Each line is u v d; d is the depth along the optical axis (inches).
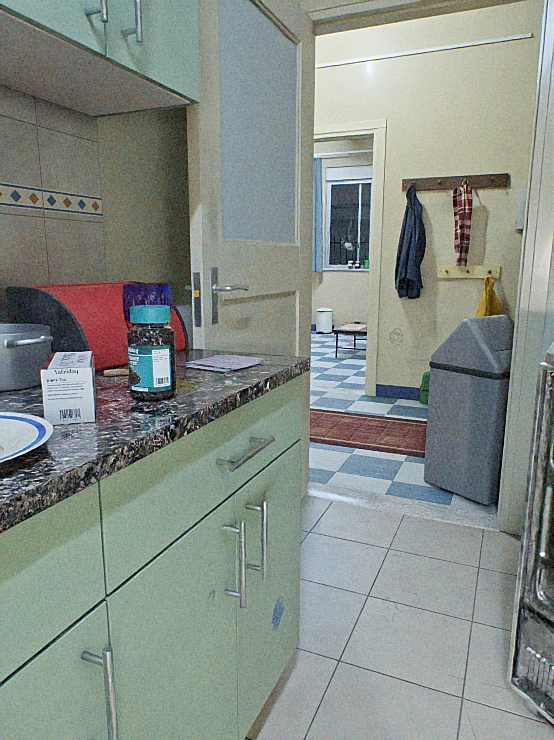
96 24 37.24
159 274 67.07
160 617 31.89
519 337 82.41
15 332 42.09
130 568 28.84
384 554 81.80
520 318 81.87
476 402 96.05
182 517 33.22
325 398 173.90
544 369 47.75
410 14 82.79
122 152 59.12
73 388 29.41
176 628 33.65
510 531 87.91
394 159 161.40
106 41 38.29
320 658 60.42
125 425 29.49
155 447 28.80
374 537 86.81
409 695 55.31
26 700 22.95
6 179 45.71
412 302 166.94
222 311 66.59
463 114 151.92
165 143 66.01
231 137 66.52
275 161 78.78
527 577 52.45
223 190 65.80
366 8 82.52
